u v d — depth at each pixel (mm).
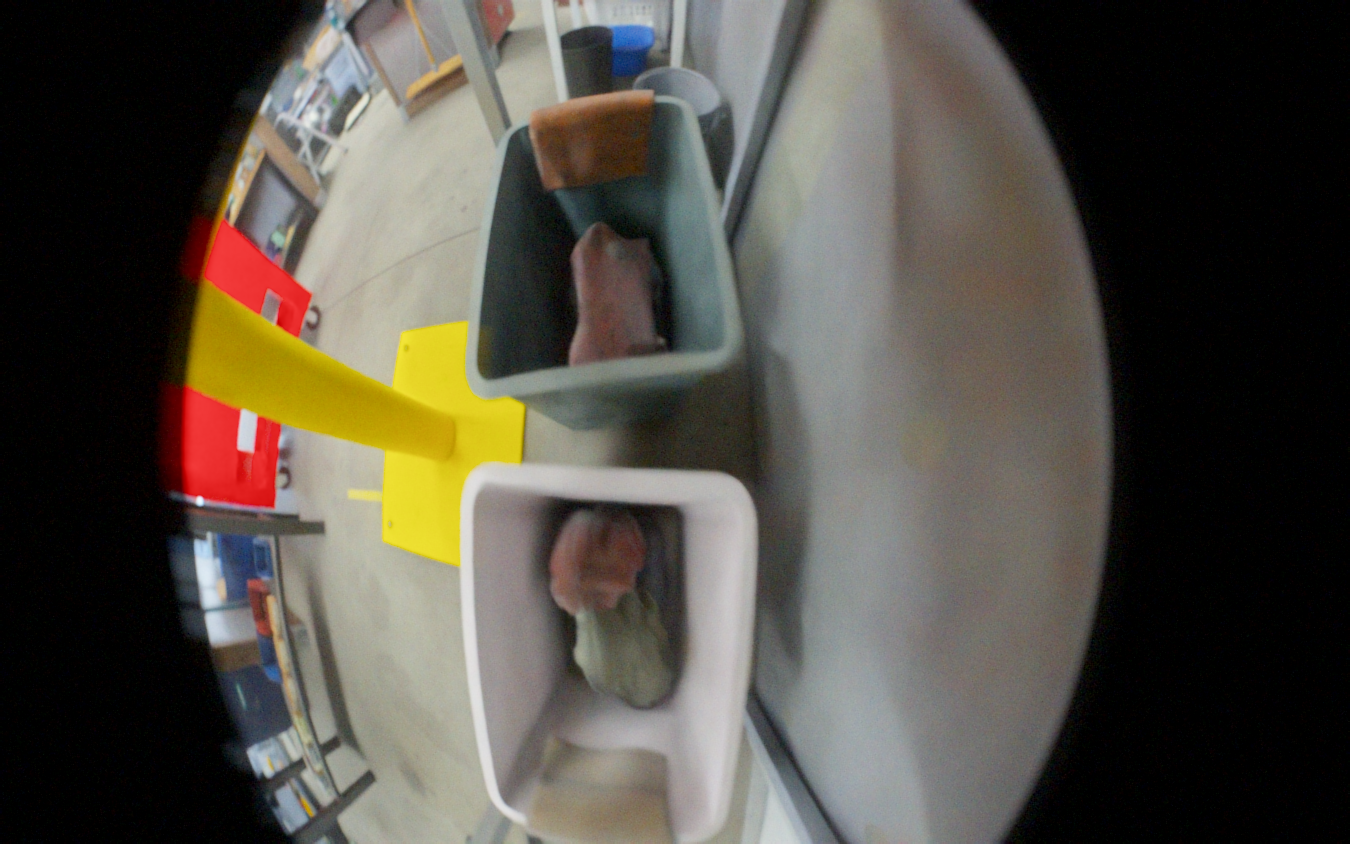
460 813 569
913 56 79
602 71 695
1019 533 79
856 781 221
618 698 566
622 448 712
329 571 643
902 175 171
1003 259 76
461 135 837
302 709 291
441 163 820
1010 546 88
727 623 323
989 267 95
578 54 603
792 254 453
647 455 711
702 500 396
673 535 688
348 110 891
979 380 128
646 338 559
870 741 222
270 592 331
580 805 281
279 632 304
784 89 344
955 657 130
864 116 194
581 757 377
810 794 318
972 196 90
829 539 389
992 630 92
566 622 653
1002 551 97
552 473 306
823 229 347
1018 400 84
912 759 142
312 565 637
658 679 496
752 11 335
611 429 716
